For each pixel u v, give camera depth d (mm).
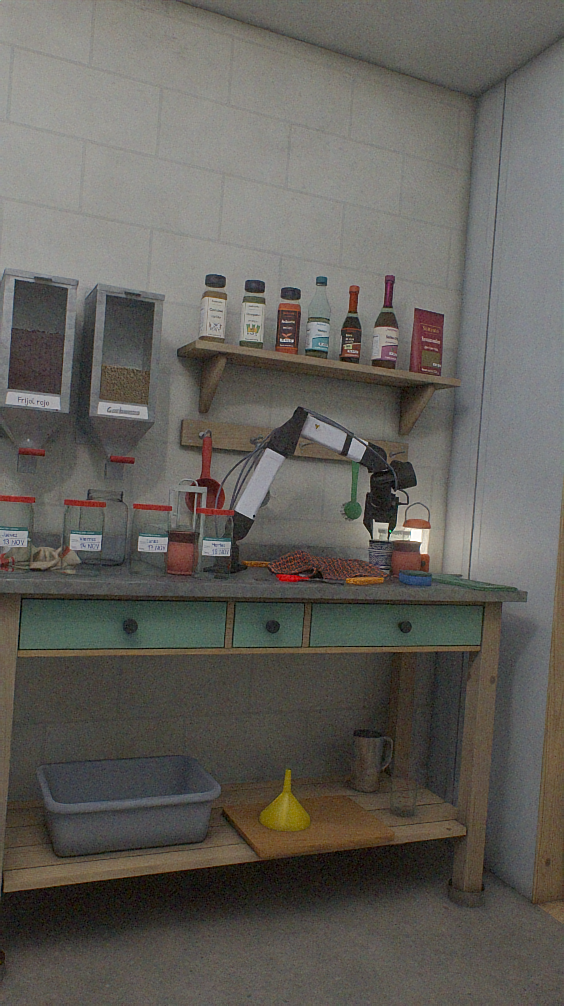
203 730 2388
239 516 2099
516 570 2358
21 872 1743
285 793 2068
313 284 2477
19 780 2183
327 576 2120
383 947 1930
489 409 2524
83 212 2194
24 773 2187
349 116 2504
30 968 1747
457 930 2033
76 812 1798
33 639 1699
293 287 2450
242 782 2445
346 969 1828
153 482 2300
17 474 2151
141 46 2239
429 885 2265
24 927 1905
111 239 2226
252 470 2419
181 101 2290
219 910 2047
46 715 2205
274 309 2428
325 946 1916
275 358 2231
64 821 1810
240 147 2366
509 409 2433
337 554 2524
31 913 1969
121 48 2218
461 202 2681
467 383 2638
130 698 2297
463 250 2692
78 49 2172
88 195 2197
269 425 2436
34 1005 1625
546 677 2216
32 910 1983
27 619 1693
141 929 1933
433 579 2255
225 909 2054
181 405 2324
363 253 2542
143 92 2246
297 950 1891
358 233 2532
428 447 2666
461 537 2616
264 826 2033
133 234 2250
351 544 2564
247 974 1782
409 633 2073
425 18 2272
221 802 2219
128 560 2221
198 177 2319
